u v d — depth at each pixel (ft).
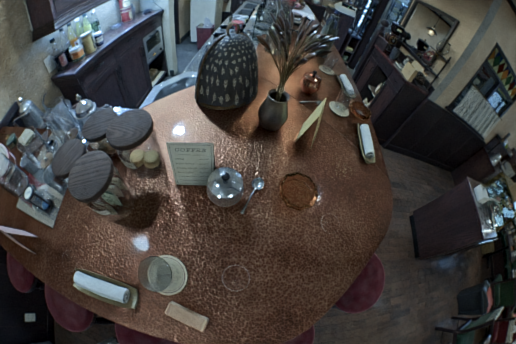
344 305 2.182
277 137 1.918
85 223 1.186
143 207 1.367
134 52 4.407
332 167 1.852
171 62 6.796
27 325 1.232
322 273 1.341
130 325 0.913
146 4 4.364
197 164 1.359
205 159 1.328
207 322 0.997
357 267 1.394
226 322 1.075
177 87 3.335
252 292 1.210
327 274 1.341
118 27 3.677
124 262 1.135
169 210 1.398
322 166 1.836
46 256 0.930
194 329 1.010
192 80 3.409
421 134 6.119
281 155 1.817
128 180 1.446
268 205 1.554
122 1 3.221
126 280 1.075
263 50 2.884
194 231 1.358
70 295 0.864
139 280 1.100
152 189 1.452
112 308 0.938
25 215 1.000
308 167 1.801
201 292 1.154
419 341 3.420
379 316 3.965
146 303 1.030
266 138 1.889
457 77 3.522
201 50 4.016
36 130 1.463
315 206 1.615
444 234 3.978
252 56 1.694
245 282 1.239
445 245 3.827
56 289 0.834
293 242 1.436
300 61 1.133
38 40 1.476
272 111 1.715
